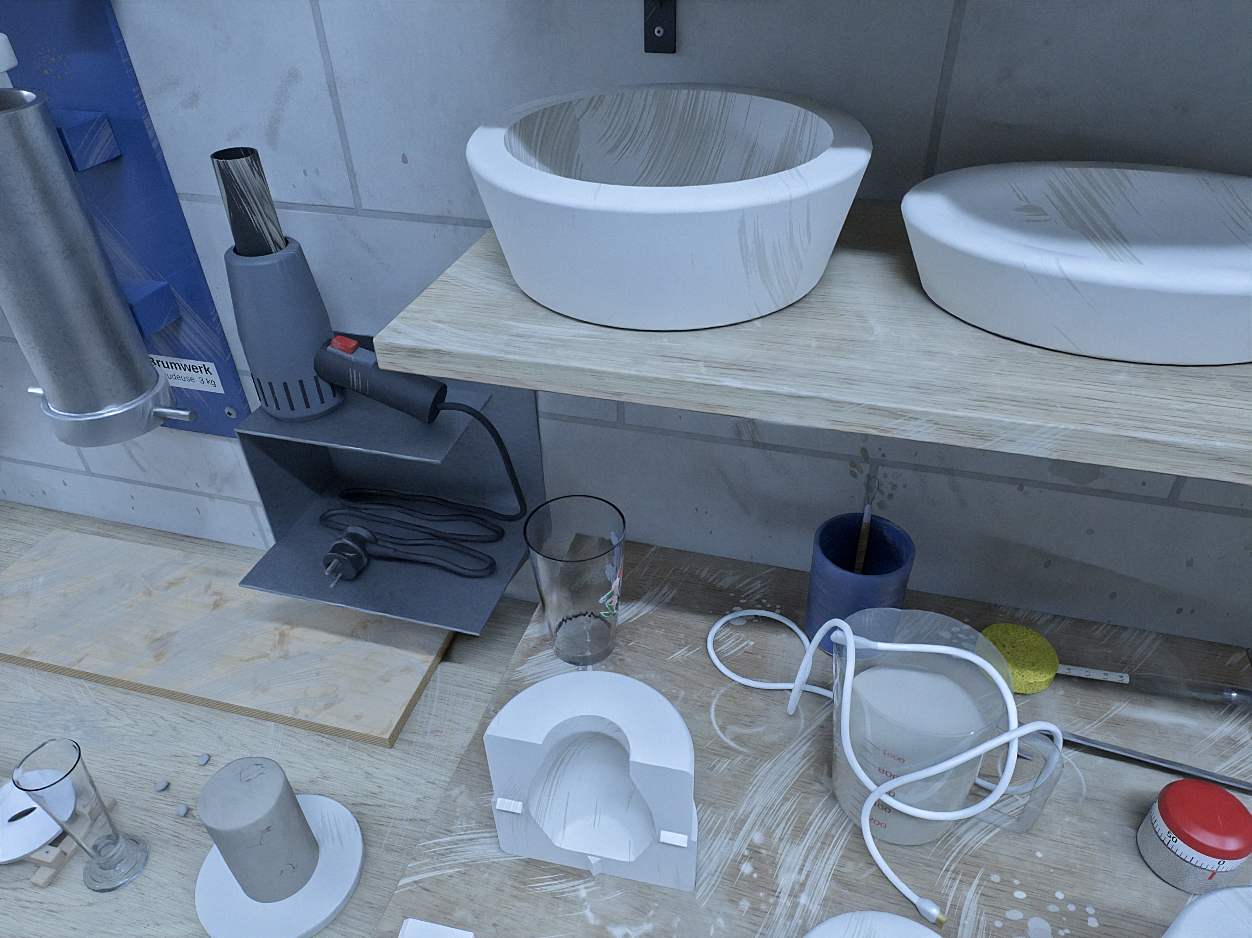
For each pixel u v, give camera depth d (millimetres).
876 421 452
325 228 840
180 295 929
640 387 481
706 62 657
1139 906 636
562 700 609
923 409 441
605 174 616
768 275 493
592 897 649
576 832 665
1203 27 563
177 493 1149
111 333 837
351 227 831
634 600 893
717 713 779
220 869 798
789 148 580
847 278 563
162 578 1100
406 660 983
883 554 831
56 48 794
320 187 814
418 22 699
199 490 1132
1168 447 417
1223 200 531
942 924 619
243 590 1079
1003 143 634
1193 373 460
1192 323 439
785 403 461
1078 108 608
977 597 884
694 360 484
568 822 667
